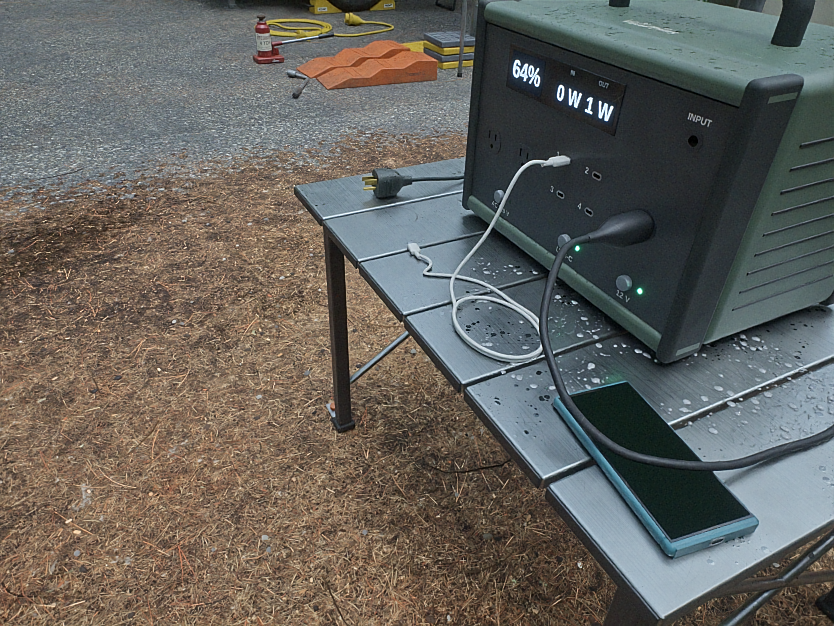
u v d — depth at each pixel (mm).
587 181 592
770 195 484
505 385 538
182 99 2664
